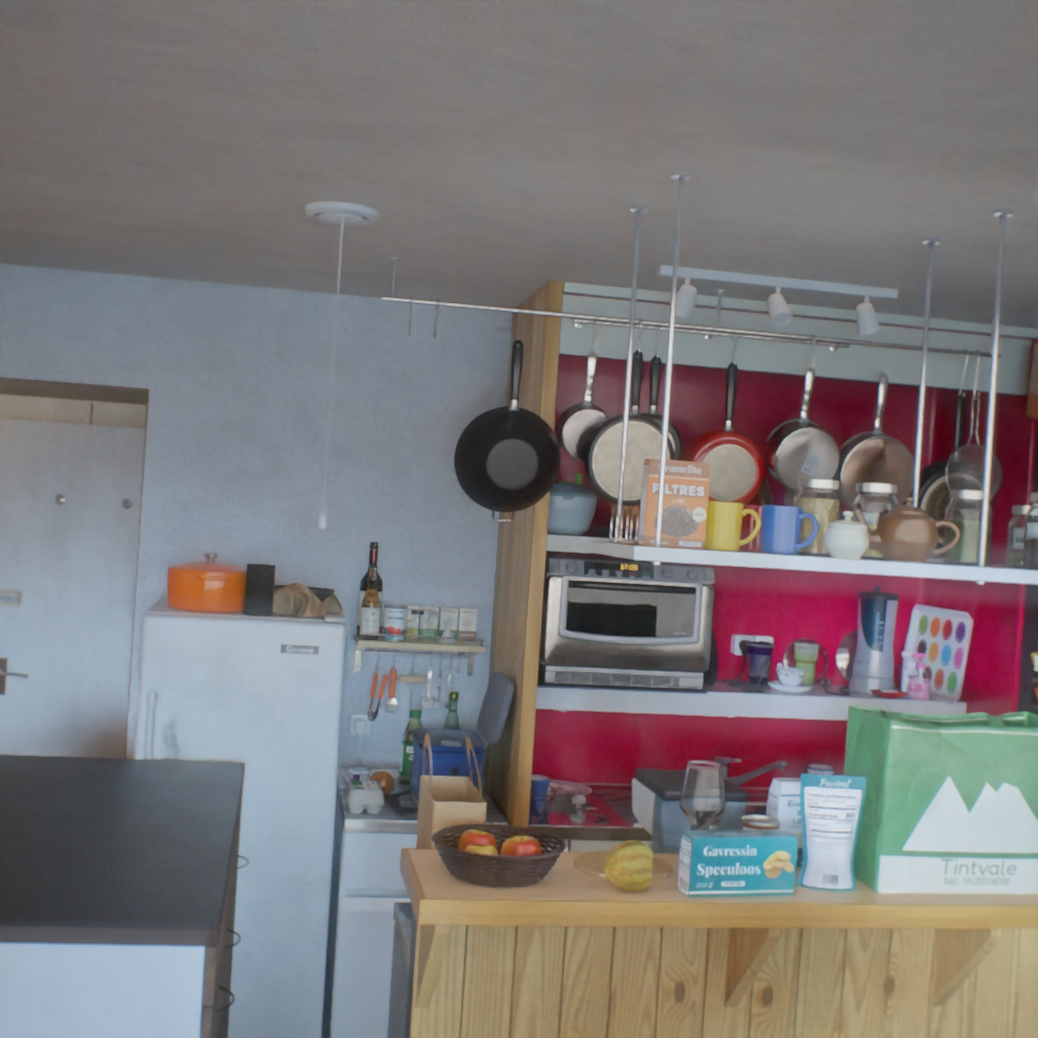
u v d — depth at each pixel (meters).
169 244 3.695
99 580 5.458
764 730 4.666
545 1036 2.658
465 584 4.475
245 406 4.342
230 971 3.493
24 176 2.975
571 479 4.534
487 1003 2.636
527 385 4.113
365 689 4.421
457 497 4.467
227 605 3.861
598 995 2.676
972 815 2.596
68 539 5.439
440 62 2.040
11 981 2.197
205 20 1.920
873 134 2.259
